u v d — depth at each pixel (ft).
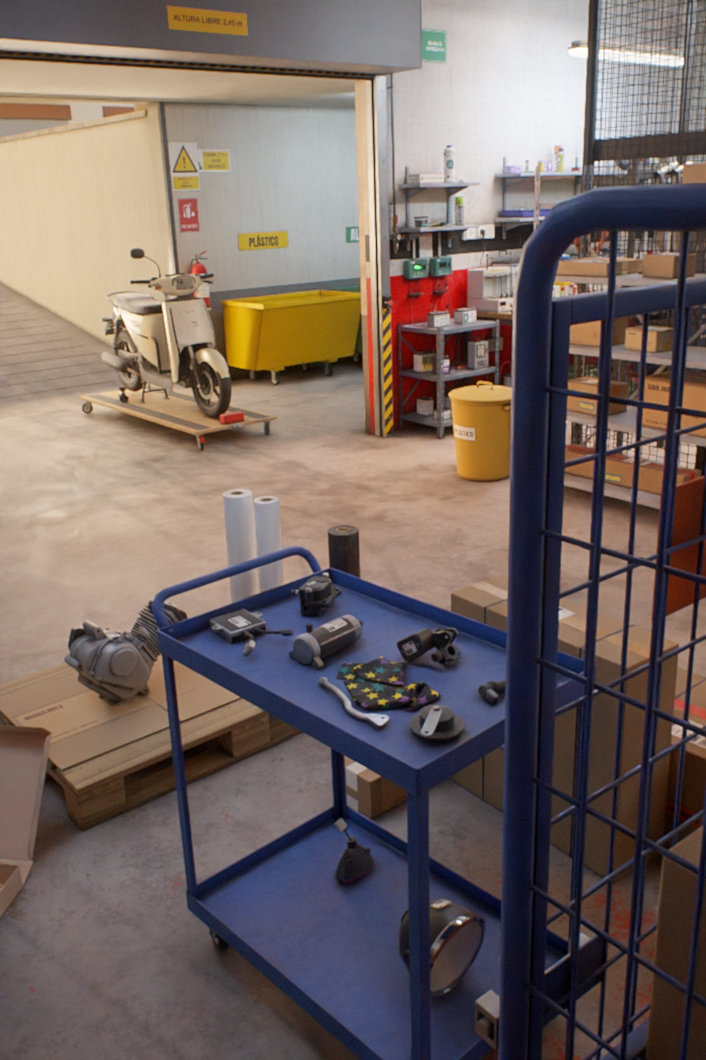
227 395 23.691
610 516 17.610
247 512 12.311
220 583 15.150
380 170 21.949
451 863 8.619
